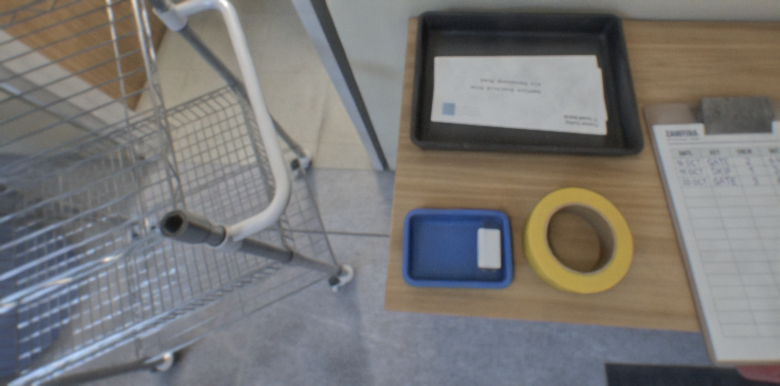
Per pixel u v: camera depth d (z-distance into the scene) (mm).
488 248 496
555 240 516
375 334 1280
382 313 1304
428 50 643
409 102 609
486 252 494
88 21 1434
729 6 614
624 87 568
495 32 648
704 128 557
